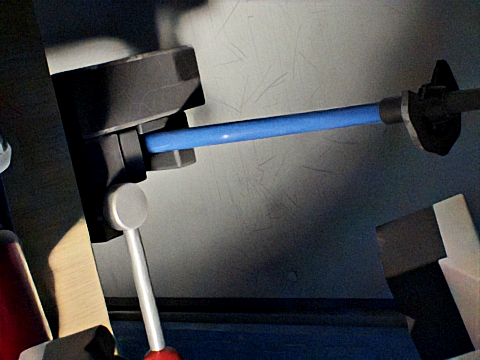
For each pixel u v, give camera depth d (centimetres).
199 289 111.0
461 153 87.4
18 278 49.5
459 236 15.4
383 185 93.1
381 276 95.6
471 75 85.1
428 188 90.2
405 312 15.6
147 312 71.7
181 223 110.3
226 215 106.0
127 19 108.2
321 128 66.7
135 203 71.6
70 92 70.0
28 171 61.3
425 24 86.7
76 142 70.8
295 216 100.3
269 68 98.0
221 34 100.8
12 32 61.2
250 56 99.1
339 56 92.8
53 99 63.1
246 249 105.3
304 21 94.3
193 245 110.0
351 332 97.0
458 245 15.2
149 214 113.1
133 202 71.4
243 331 105.2
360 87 92.2
